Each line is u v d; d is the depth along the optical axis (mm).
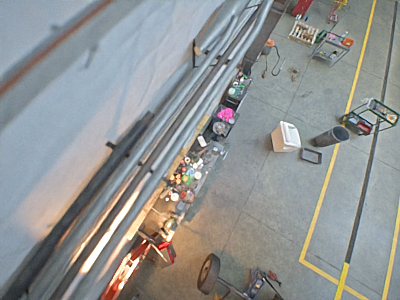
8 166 639
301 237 3589
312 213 3756
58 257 864
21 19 468
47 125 701
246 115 4632
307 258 3450
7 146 601
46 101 650
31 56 489
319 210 3777
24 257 986
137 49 960
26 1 458
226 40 1440
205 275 2992
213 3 1469
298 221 3700
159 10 955
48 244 880
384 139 4386
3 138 576
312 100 4809
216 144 3383
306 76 5118
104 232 934
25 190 761
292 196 3887
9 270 921
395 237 3562
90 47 502
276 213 3761
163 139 1110
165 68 1360
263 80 5055
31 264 844
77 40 458
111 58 829
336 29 5907
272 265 3414
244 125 4525
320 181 4003
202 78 1887
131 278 3343
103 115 988
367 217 3714
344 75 5146
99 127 1008
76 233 905
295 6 5837
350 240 3558
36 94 436
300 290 3258
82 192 973
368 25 6025
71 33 499
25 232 888
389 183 3977
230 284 3041
